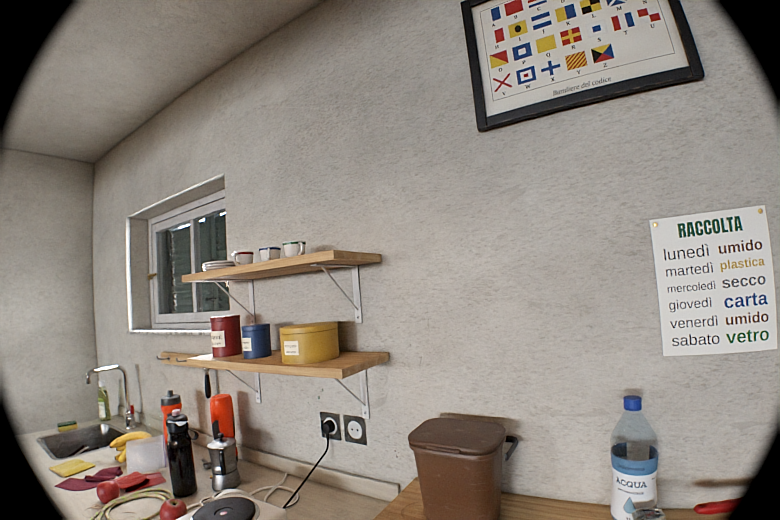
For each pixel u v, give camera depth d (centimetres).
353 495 97.1
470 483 65.3
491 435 69.3
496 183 81.5
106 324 190.4
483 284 82.6
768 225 55.2
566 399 73.1
